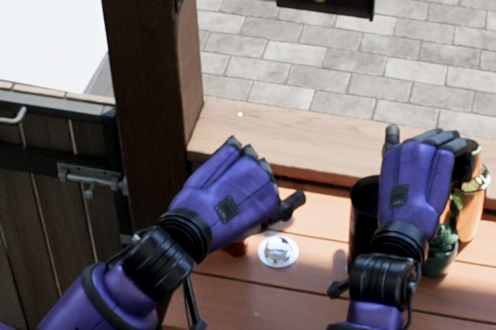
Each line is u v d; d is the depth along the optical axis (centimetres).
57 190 270.9
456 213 215.8
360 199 212.4
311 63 401.5
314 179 232.9
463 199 212.5
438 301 214.6
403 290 179.6
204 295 217.3
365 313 179.2
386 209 192.6
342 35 410.9
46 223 281.0
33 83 272.1
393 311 179.2
